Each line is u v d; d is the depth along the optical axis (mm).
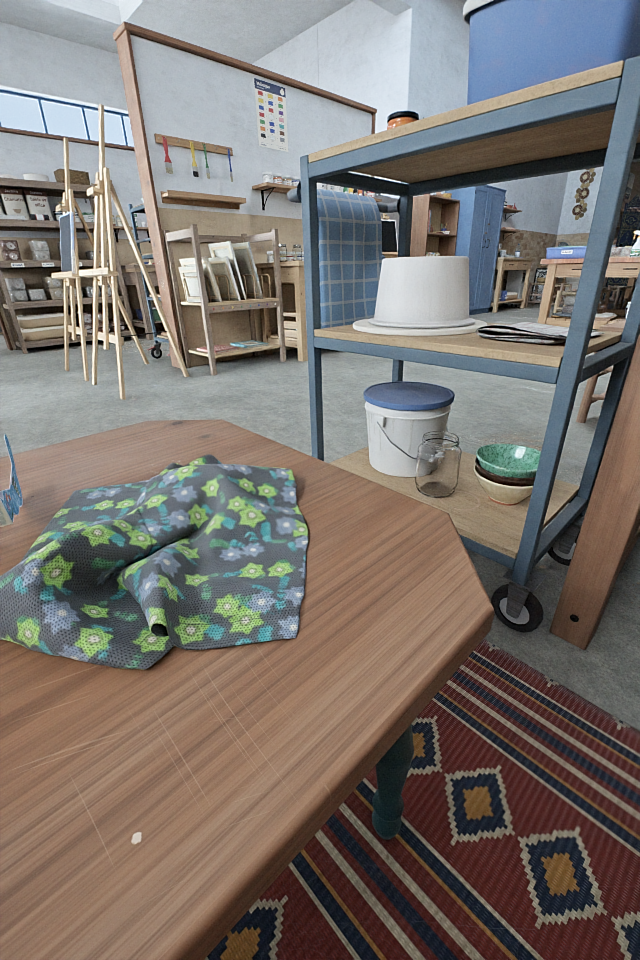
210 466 411
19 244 4257
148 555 327
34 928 144
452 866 495
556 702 684
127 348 4335
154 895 152
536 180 7769
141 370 3270
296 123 3321
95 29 5434
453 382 2680
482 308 6809
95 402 2451
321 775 190
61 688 233
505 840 516
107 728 211
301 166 806
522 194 7565
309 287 898
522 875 484
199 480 397
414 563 328
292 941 439
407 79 4910
